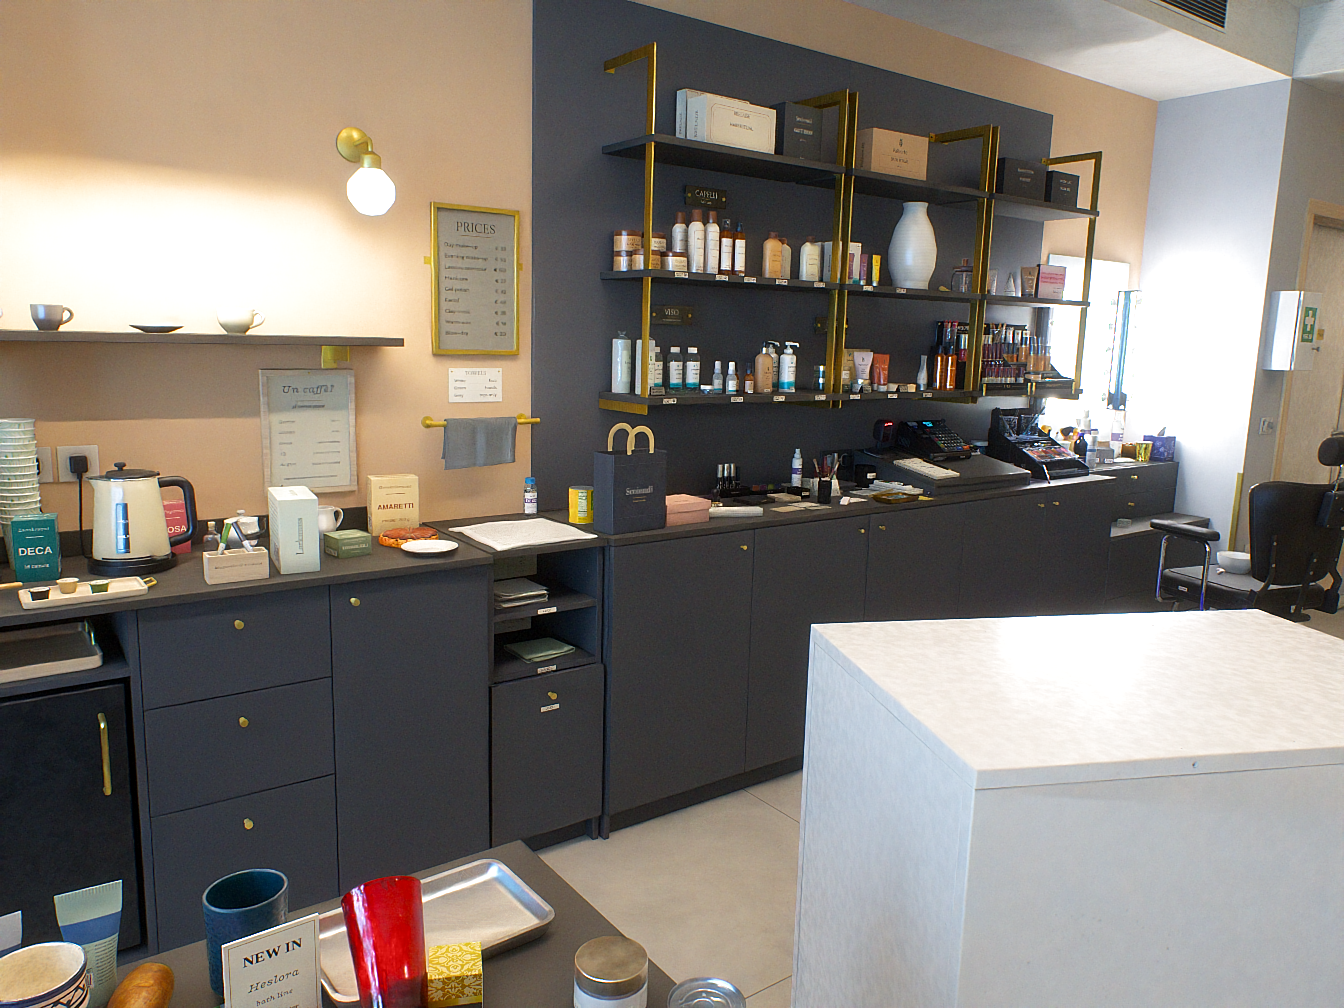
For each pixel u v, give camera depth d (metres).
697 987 0.846
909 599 3.458
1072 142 4.426
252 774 2.171
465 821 2.513
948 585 3.581
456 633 2.418
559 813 2.708
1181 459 4.835
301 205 2.505
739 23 3.235
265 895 0.998
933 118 3.829
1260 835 1.318
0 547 2.214
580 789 2.738
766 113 3.107
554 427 3.021
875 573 3.328
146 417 2.366
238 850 2.177
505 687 2.544
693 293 3.262
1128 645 1.733
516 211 2.839
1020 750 1.274
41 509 2.242
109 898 0.916
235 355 2.464
